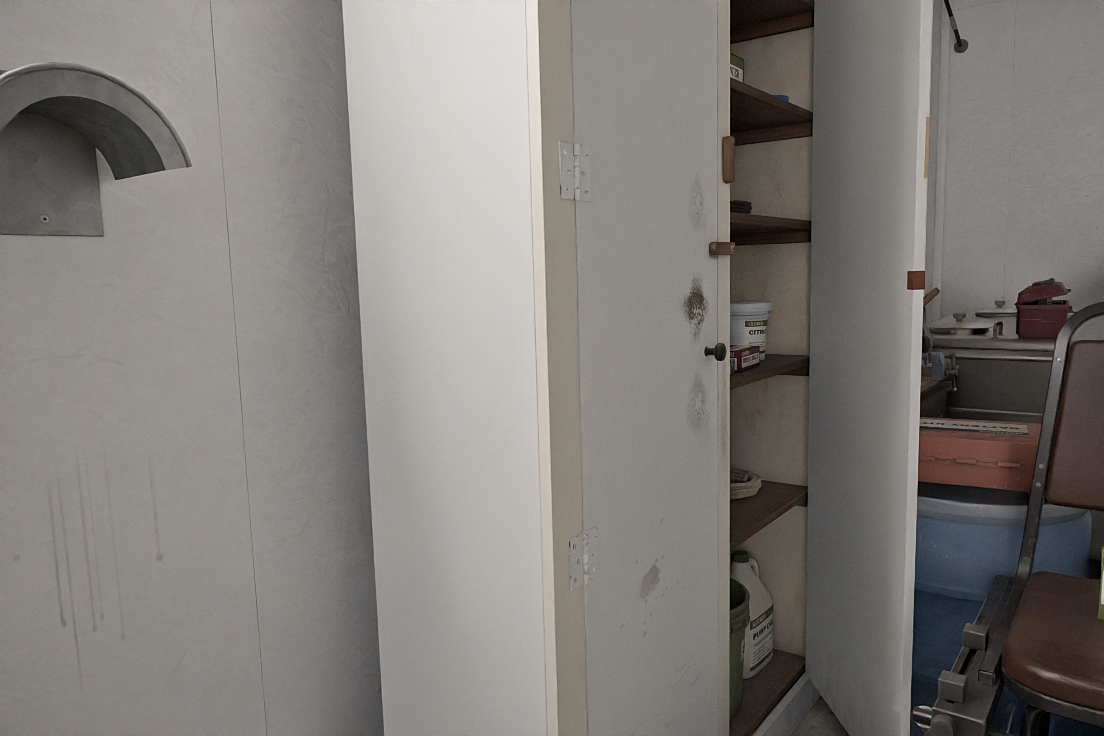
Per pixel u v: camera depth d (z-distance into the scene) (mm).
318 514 1344
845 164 1601
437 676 1210
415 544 1206
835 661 1737
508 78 995
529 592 1075
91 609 1058
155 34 1085
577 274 1054
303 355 1303
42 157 980
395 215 1149
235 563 1225
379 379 1212
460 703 1186
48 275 995
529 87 977
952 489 1811
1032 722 1158
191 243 1141
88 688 1060
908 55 1330
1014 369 2552
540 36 963
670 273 1256
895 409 1417
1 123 829
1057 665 1100
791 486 1946
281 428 1277
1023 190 4175
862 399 1555
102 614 1070
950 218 4399
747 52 1911
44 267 991
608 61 1084
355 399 1394
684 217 1284
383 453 1227
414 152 1111
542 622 1067
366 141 1168
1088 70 3948
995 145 4228
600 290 1098
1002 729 1431
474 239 1061
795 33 1837
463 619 1160
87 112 947
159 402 1116
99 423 1054
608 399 1130
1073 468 1438
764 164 1917
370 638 1452
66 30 997
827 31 1672
